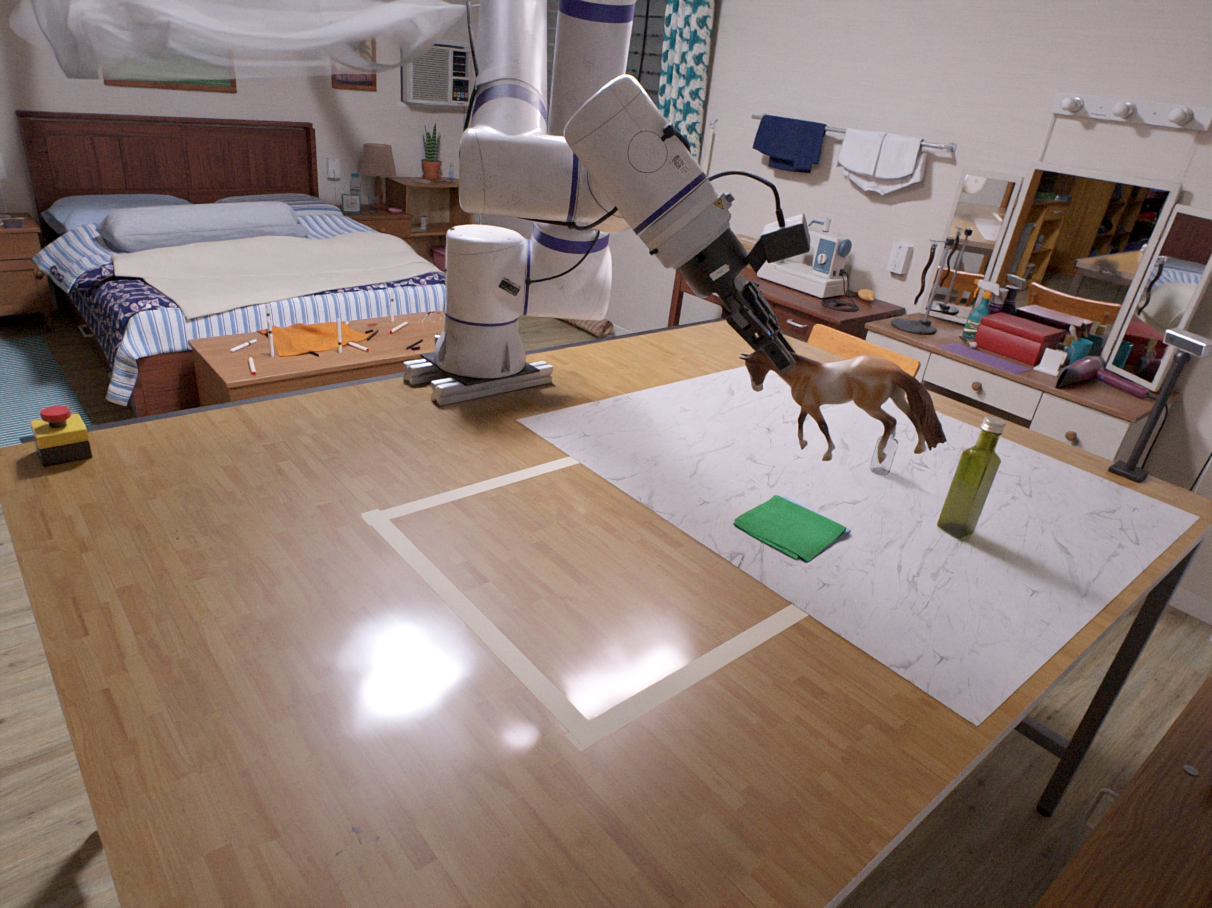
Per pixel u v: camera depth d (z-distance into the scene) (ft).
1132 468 5.382
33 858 5.250
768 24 12.050
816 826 2.581
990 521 4.594
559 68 4.442
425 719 2.814
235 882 2.212
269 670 2.947
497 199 3.060
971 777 6.735
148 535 3.621
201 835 2.327
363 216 16.100
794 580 3.838
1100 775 6.910
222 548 3.592
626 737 2.837
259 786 2.497
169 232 11.762
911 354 9.836
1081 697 7.810
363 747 2.675
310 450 4.508
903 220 11.058
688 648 3.309
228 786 2.485
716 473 4.777
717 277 2.818
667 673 3.159
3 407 10.831
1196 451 8.961
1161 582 5.400
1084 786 6.777
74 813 5.571
